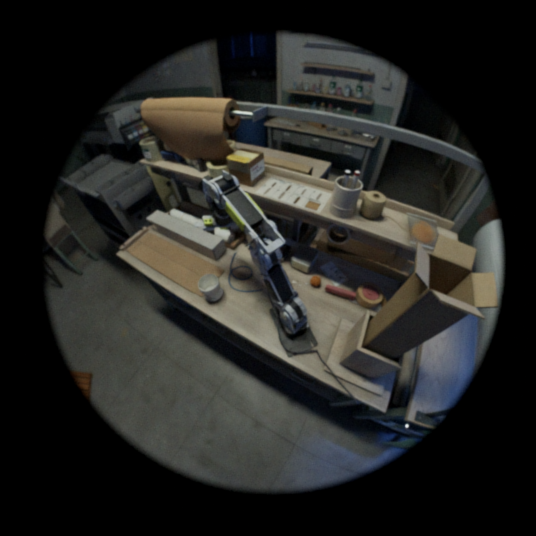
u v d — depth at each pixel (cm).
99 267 197.5
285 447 109.6
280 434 114.3
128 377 133.3
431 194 273.4
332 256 105.0
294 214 94.4
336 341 76.4
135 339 151.5
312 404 124.7
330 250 114.2
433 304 33.1
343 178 59.3
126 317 163.1
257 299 90.1
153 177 124.2
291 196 73.8
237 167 74.5
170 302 150.3
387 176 301.7
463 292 34.4
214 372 137.8
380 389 65.1
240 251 108.1
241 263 103.0
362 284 87.9
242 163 72.0
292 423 118.0
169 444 108.4
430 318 35.9
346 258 111.8
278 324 74.1
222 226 74.5
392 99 176.7
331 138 192.0
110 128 200.6
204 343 150.6
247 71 480.2
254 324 83.0
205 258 105.4
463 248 34.5
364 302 83.8
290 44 179.4
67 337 148.4
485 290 29.8
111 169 130.0
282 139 214.2
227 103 61.5
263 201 98.6
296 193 74.9
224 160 85.2
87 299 173.3
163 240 113.3
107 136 205.2
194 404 124.7
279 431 115.3
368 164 231.7
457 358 68.0
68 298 173.4
